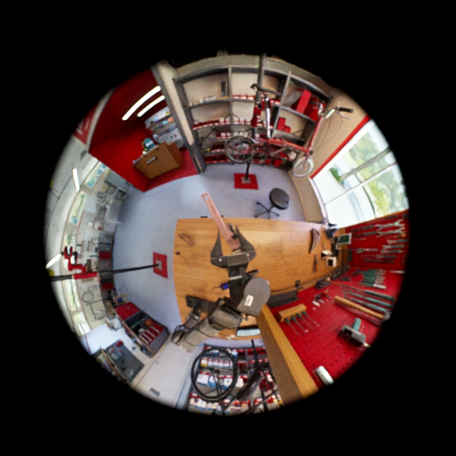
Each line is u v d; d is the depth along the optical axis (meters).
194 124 0.693
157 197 1.830
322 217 0.885
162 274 1.369
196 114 0.495
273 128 0.631
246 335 0.362
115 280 1.374
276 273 0.495
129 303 0.985
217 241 0.249
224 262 0.202
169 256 1.453
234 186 1.639
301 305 0.199
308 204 1.243
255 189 1.598
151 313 1.112
